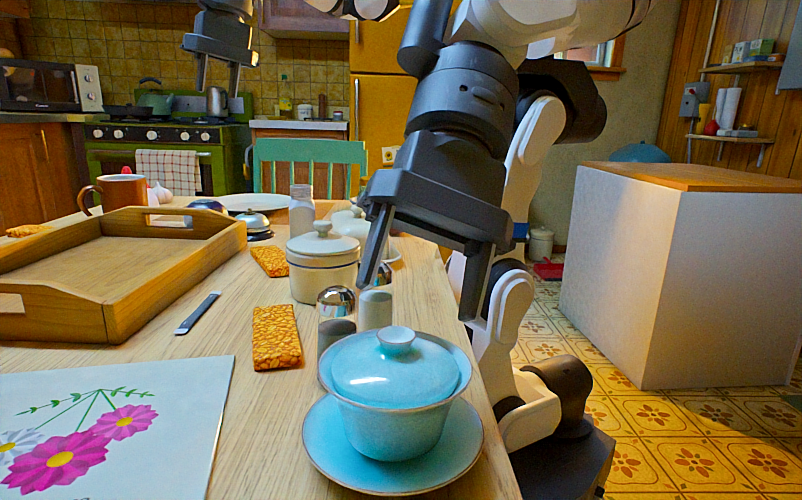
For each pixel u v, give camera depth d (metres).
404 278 0.659
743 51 2.328
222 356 0.426
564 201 3.374
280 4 2.638
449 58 0.366
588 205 2.127
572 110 0.926
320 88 3.091
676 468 1.347
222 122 2.751
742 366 1.751
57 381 0.378
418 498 0.282
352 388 0.272
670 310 1.642
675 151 3.031
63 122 2.539
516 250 0.953
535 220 3.409
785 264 1.637
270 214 1.010
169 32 2.958
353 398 0.271
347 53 3.032
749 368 1.758
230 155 2.662
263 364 0.411
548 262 3.087
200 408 0.351
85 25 2.930
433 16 0.382
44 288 0.430
